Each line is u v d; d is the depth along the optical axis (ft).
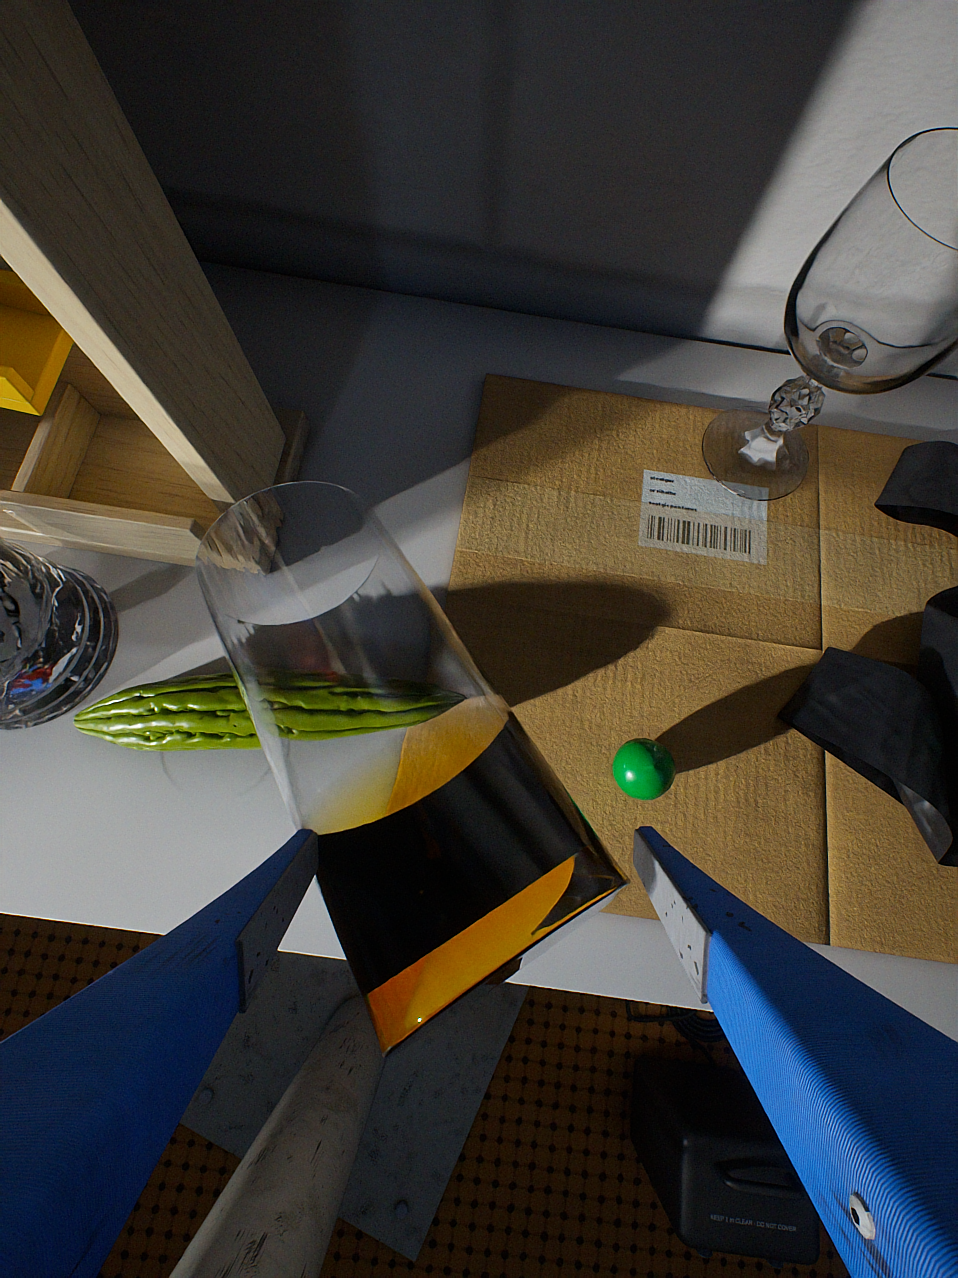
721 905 0.333
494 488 1.055
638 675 0.971
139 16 0.824
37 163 0.460
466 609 0.986
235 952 0.299
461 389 1.131
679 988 0.857
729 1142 2.306
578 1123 2.938
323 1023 2.959
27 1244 0.165
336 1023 2.651
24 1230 0.166
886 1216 0.178
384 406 1.110
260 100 0.902
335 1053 2.316
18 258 0.487
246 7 0.797
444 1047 2.960
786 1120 0.234
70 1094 0.205
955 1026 0.865
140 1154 0.216
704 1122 2.377
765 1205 2.248
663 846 0.413
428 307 1.182
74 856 0.861
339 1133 1.874
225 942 0.296
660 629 0.996
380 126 0.912
